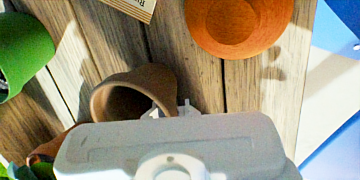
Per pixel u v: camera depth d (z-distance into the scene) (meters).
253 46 0.245
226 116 0.230
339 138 0.294
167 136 0.211
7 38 0.309
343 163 0.313
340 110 1.195
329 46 1.035
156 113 0.269
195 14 0.245
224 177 0.179
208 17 0.230
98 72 0.397
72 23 0.351
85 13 0.335
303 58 0.278
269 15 0.223
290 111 0.322
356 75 1.082
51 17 0.357
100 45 0.359
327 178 0.334
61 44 0.381
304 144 1.375
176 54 0.326
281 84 0.304
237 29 0.228
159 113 0.272
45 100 0.477
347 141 0.293
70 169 0.175
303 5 0.249
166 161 0.180
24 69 0.327
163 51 0.330
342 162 0.312
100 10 0.325
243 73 0.312
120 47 0.349
